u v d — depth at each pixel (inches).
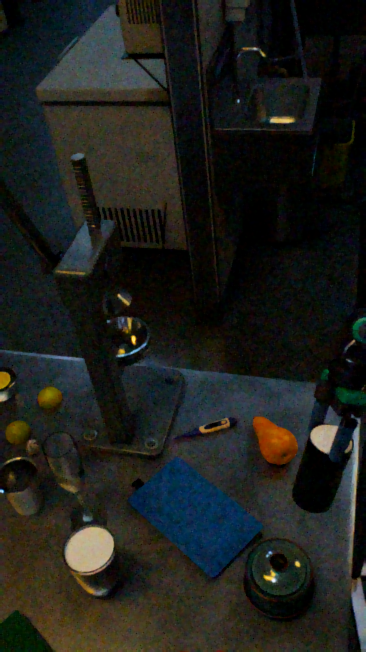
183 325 108.34
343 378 33.53
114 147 106.11
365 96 140.66
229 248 108.23
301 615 37.41
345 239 120.75
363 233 94.81
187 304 112.10
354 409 33.73
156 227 116.06
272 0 129.67
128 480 45.32
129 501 43.64
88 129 104.81
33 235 35.48
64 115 103.98
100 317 38.68
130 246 120.77
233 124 85.89
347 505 42.16
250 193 125.17
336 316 106.06
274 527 41.58
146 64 104.08
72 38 215.63
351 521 41.31
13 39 221.07
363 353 33.33
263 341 103.65
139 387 50.80
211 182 89.31
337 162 125.75
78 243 37.45
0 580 40.91
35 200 142.62
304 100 93.40
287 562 36.22
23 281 121.76
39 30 225.02
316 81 92.82
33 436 49.07
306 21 146.93
